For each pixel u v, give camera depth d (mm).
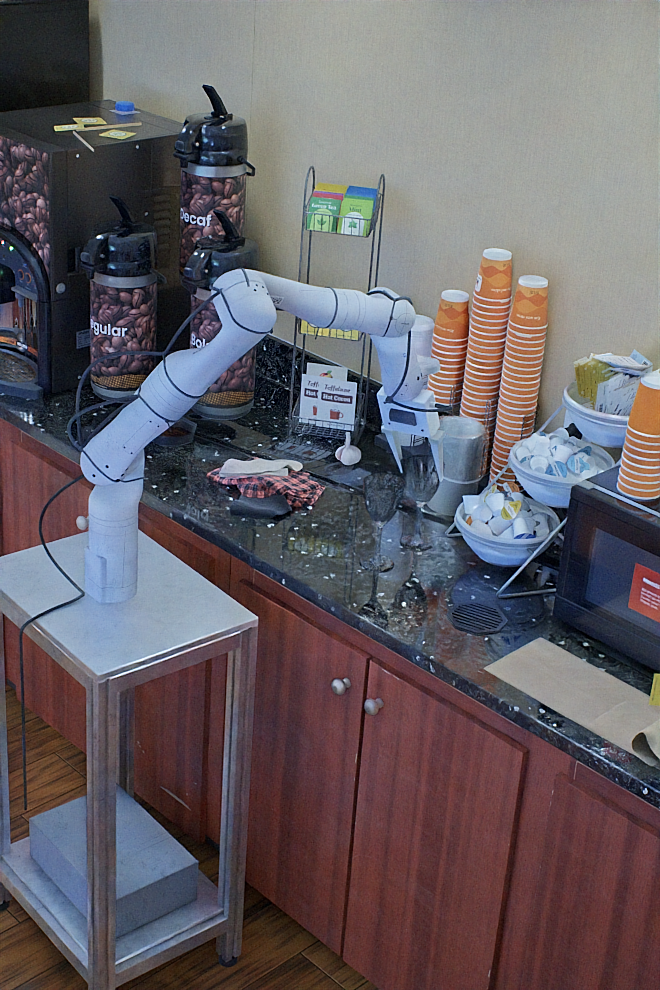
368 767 2852
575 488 2630
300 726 2976
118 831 3145
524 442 2931
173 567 2954
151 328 3427
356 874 2969
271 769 3088
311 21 3360
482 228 3155
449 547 3005
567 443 2944
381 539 3017
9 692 4012
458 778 2671
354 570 2896
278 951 3211
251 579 2998
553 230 3021
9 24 3710
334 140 3405
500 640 2698
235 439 3408
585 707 2521
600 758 2397
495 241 3139
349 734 2868
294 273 3622
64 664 2699
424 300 3332
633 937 2459
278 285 2535
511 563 2880
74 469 3377
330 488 3212
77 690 3593
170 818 3434
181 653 2713
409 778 2771
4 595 2832
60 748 3805
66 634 2710
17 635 3742
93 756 2701
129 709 3281
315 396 3446
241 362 3364
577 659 2655
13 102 3798
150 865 3056
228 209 3441
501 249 3075
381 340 2723
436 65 3130
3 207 3509
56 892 3114
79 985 3087
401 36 3179
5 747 3093
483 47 3029
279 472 3230
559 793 2496
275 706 3020
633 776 2358
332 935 3085
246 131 3413
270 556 2925
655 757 2403
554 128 2954
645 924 2431
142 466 2755
